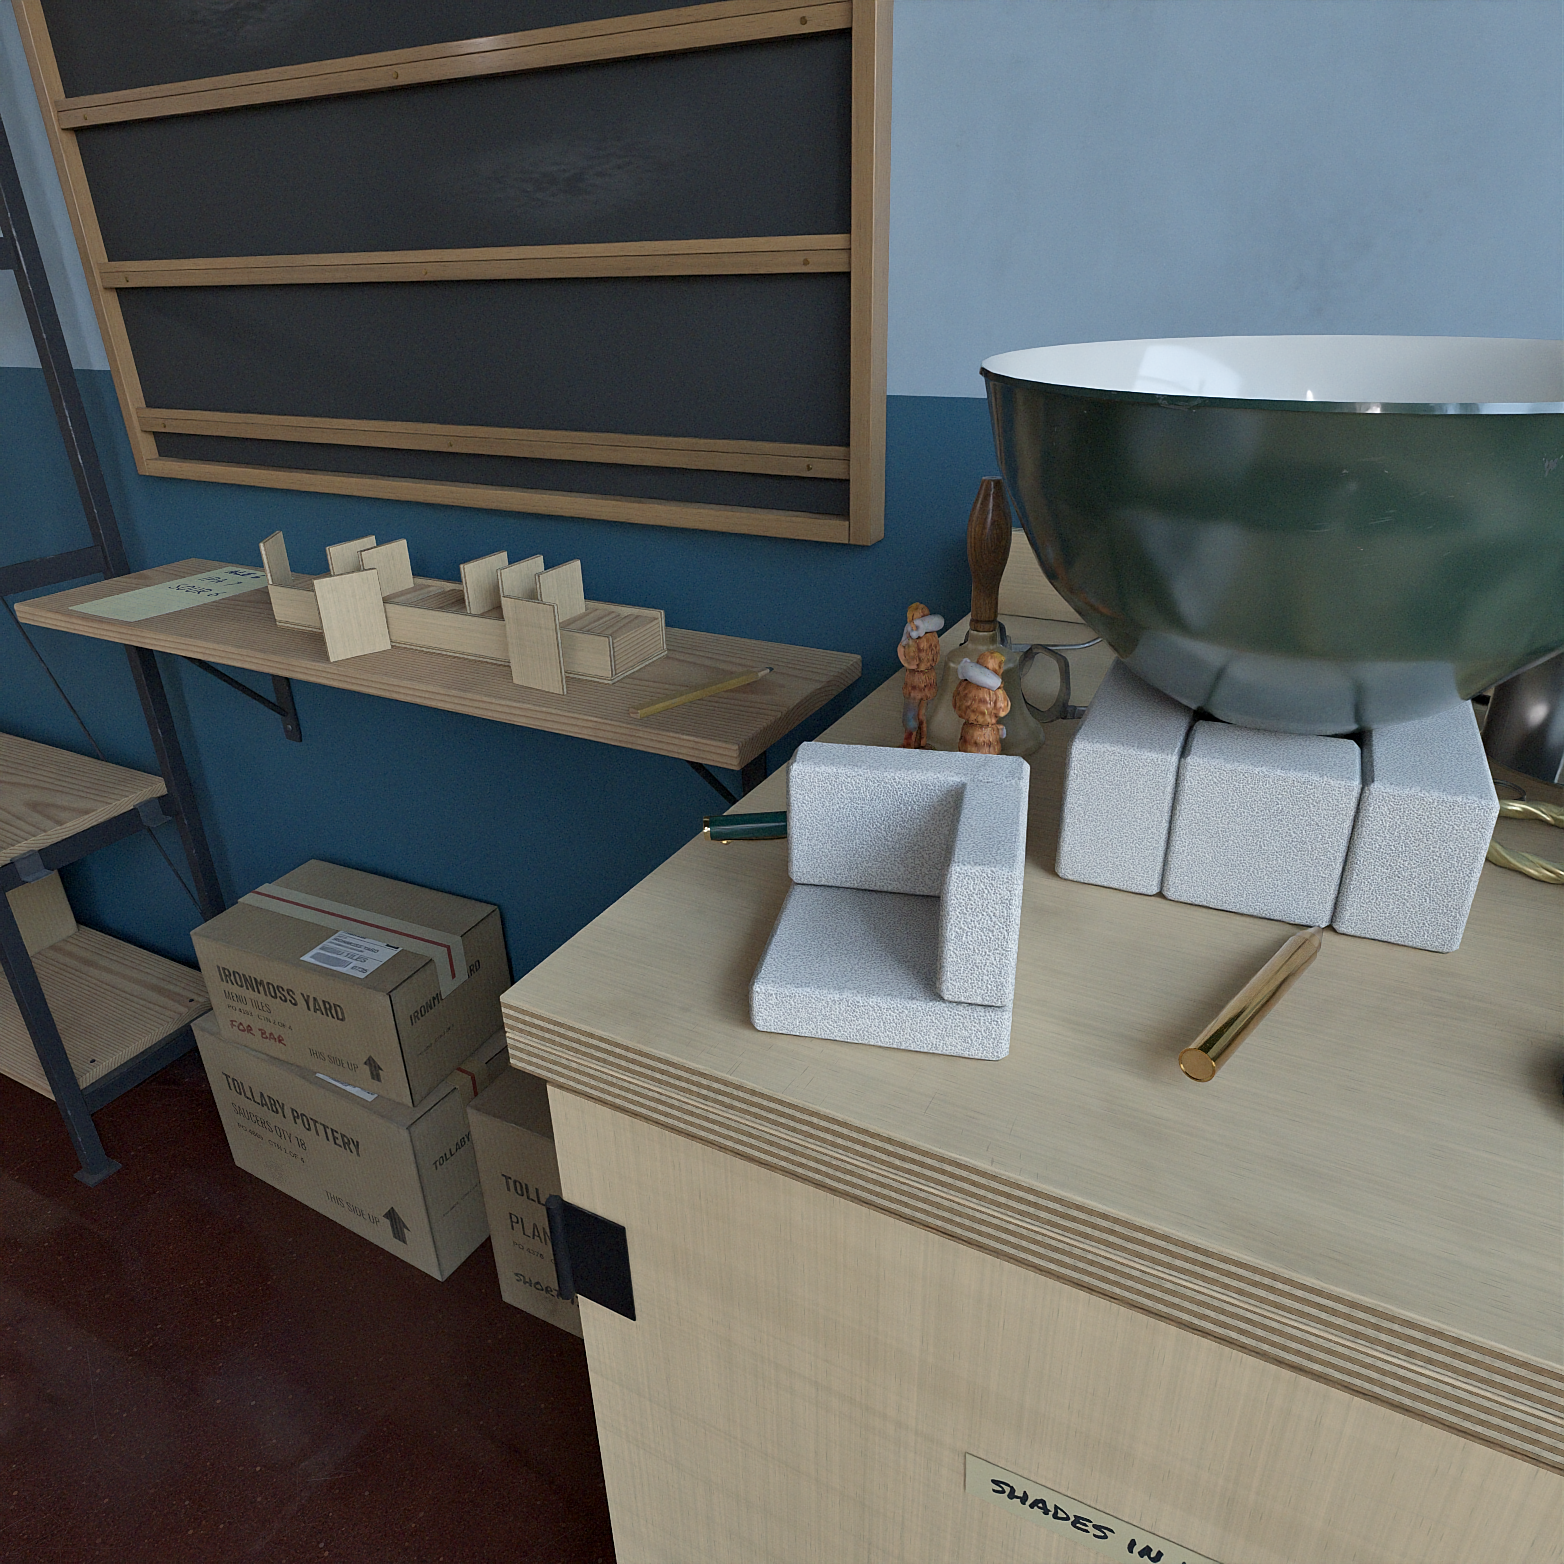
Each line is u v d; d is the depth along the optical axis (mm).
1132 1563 411
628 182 931
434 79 963
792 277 896
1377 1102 386
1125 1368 374
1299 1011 433
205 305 1227
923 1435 441
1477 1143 368
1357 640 395
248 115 1094
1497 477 343
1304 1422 346
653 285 957
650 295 963
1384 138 693
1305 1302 325
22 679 1776
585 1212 491
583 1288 518
